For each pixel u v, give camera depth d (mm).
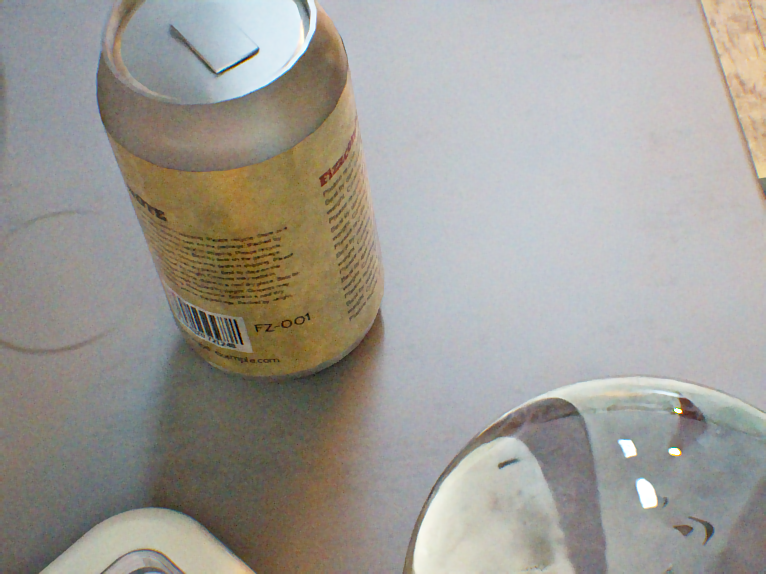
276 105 378
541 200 502
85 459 459
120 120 386
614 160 510
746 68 1544
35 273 505
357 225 429
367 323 461
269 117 378
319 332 445
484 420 453
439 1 564
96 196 523
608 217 495
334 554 432
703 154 507
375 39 556
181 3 399
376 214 506
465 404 458
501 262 488
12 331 491
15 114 550
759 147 1480
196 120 376
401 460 448
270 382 469
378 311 482
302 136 386
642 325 468
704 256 482
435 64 545
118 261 504
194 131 377
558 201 501
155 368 477
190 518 406
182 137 378
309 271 423
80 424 467
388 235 500
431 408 458
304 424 459
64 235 514
